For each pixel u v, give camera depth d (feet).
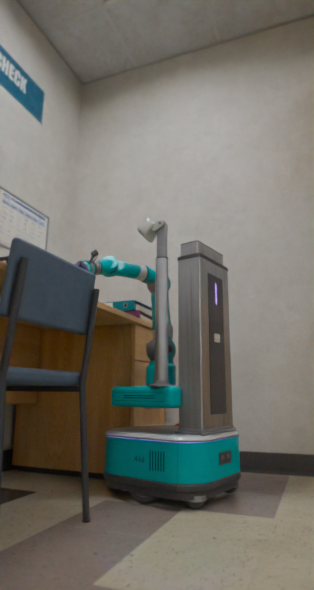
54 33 8.597
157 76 9.267
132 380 6.148
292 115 7.823
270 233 7.444
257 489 5.443
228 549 3.341
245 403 6.917
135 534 3.687
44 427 6.508
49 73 8.740
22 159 7.666
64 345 6.725
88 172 9.348
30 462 6.455
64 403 6.475
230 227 7.757
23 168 7.674
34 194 7.931
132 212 8.649
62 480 5.919
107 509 4.473
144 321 6.519
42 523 3.965
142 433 4.882
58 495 5.055
